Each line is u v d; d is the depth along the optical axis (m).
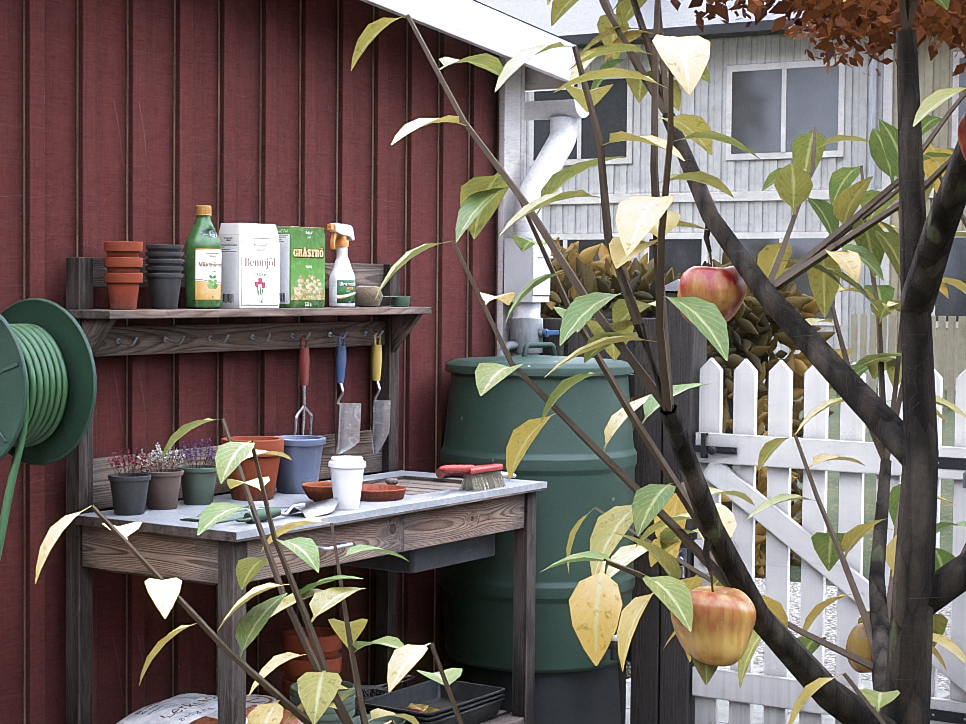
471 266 5.717
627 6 1.926
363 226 5.279
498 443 5.224
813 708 5.408
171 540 4.120
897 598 1.669
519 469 5.194
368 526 4.420
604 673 5.384
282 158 4.970
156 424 4.595
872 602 1.985
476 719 4.944
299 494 4.697
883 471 2.079
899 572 1.668
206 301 4.502
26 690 4.248
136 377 4.500
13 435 3.726
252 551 4.067
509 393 5.221
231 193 4.770
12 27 4.167
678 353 5.615
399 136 1.422
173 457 4.403
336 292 4.951
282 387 4.999
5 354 3.732
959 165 1.520
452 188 5.648
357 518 4.341
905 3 1.661
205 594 4.765
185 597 4.670
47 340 3.874
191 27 4.626
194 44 4.669
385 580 5.288
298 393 5.052
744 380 5.524
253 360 4.896
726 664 1.447
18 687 4.241
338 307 4.964
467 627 5.310
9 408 3.730
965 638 5.175
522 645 5.040
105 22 4.408
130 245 4.257
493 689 5.056
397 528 4.519
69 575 4.288
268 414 4.919
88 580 4.295
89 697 4.309
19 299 4.209
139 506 4.256
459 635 5.344
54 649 4.331
